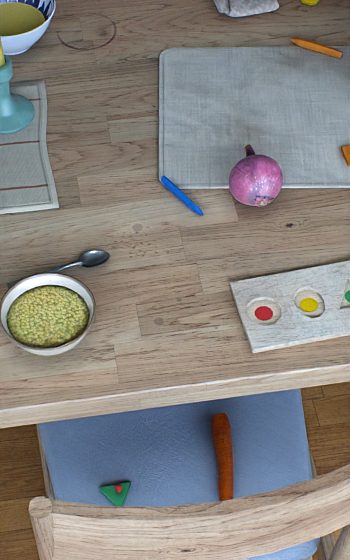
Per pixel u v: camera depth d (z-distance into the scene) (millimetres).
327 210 1522
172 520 1182
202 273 1453
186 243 1486
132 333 1392
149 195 1542
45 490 2017
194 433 1632
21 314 1357
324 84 1681
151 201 1535
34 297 1374
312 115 1638
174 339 1386
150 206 1529
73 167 1578
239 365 1361
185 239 1491
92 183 1557
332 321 1391
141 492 1571
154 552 1240
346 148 1585
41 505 1186
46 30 1771
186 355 1371
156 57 1728
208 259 1468
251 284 1429
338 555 1444
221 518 1189
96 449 1616
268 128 1621
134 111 1650
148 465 1599
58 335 1337
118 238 1492
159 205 1530
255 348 1365
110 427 1639
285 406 1661
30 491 2096
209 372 1355
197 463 1600
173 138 1609
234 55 1725
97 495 1569
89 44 1749
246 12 1783
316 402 2218
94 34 1764
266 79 1689
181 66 1710
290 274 1439
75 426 1641
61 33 1767
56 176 1566
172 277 1449
